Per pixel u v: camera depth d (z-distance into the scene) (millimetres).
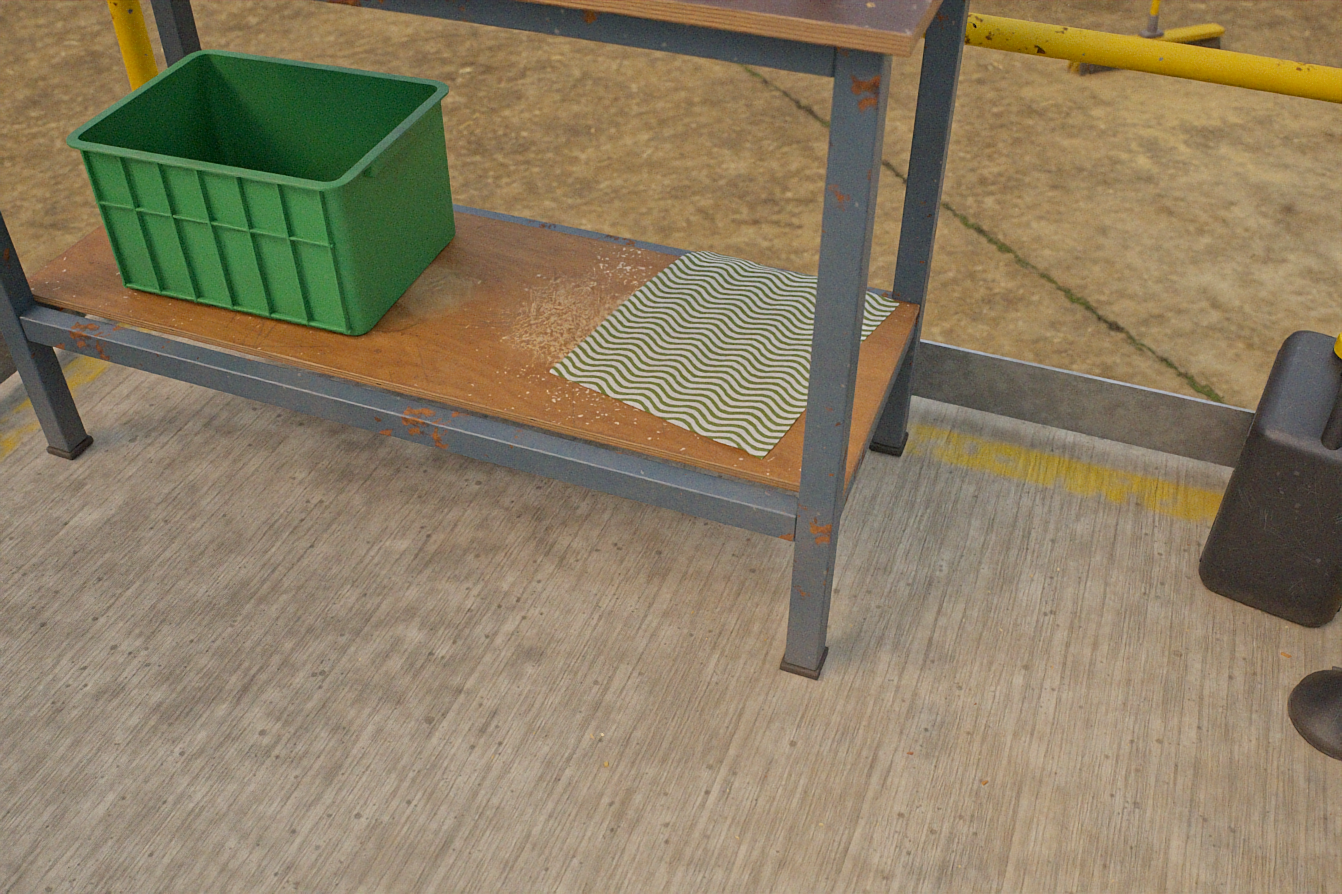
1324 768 1386
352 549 1658
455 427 1460
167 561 1642
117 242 1610
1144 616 1561
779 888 1284
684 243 3405
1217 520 1538
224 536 1677
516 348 1556
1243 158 3773
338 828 1339
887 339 1567
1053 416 1804
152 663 1511
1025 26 1473
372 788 1377
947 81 1430
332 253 1488
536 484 1753
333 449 1812
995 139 3863
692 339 1566
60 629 1553
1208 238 3420
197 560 1644
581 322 1598
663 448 1411
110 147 1504
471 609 1577
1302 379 1484
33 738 1426
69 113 4052
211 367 1554
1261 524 1483
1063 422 1804
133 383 1934
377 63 4316
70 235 3466
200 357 1567
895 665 1505
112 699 1470
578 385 1499
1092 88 4143
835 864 1304
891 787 1375
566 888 1285
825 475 1286
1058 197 3590
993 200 3577
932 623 1555
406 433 1493
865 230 1096
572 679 1492
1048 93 4112
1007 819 1343
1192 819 1339
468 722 1445
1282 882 1280
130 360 1606
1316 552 1464
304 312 1563
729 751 1413
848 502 1722
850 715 1450
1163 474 1762
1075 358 3004
